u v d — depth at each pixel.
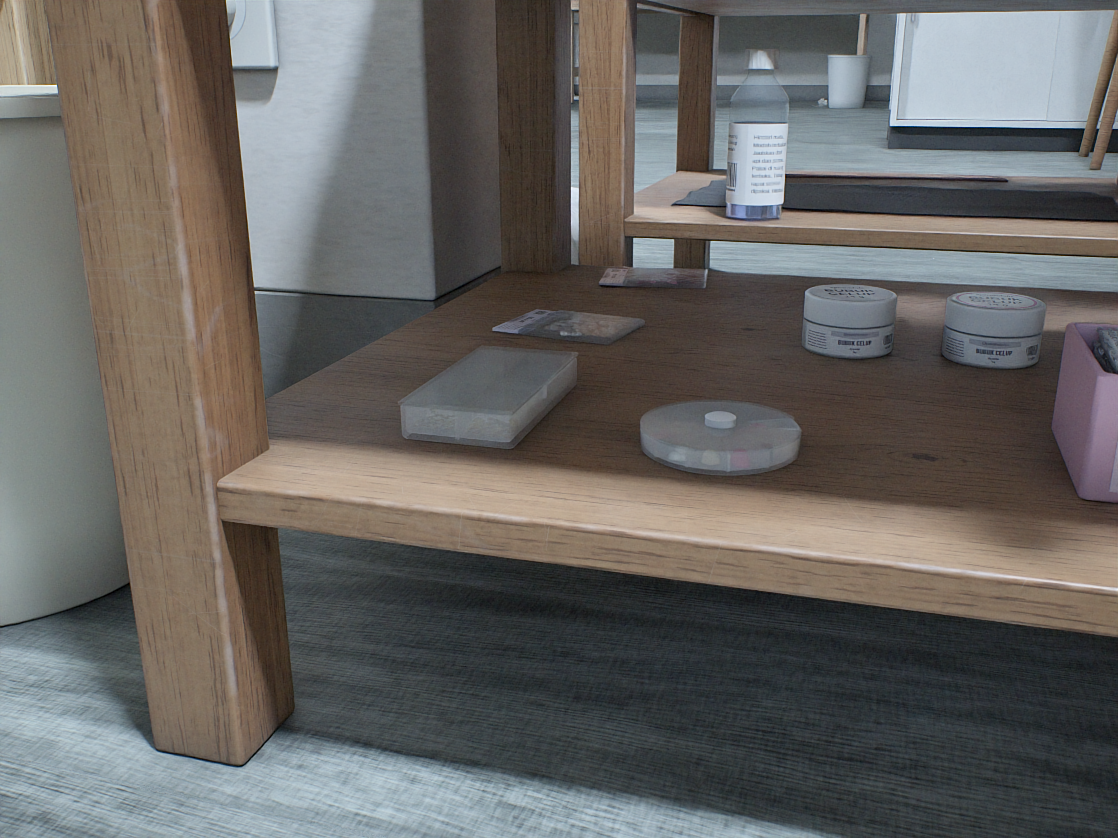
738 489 0.378
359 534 0.375
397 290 0.771
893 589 0.325
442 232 0.768
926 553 0.328
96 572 0.549
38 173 0.472
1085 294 0.687
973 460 0.404
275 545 0.429
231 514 0.389
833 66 5.957
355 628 0.526
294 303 0.799
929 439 0.427
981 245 0.868
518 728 0.447
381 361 0.540
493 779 0.415
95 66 0.344
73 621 0.533
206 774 0.419
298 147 0.759
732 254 1.528
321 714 0.457
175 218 0.354
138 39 0.337
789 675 0.484
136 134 0.348
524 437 0.431
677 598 0.554
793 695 0.469
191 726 0.422
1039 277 1.359
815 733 0.442
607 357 0.546
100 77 0.345
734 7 1.087
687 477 0.389
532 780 0.414
